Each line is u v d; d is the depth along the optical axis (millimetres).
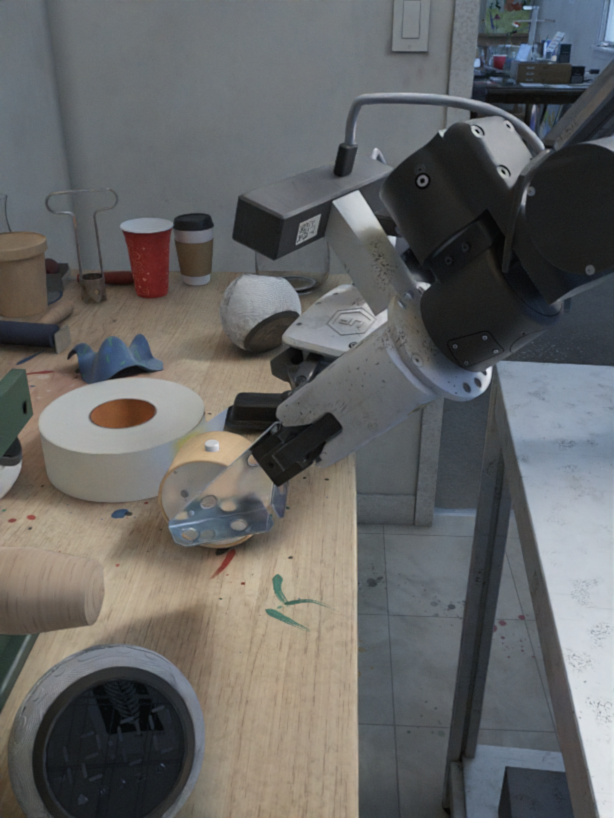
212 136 1664
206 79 1613
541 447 803
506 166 379
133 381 841
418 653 1678
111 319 1148
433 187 396
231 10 1553
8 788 467
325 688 535
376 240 444
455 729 1246
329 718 513
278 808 456
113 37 1586
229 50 1586
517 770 1134
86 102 1645
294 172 1690
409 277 451
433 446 1969
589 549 654
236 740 498
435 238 400
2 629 290
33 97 1509
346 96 1615
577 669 537
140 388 826
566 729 530
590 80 5117
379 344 421
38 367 999
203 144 1673
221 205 1730
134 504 729
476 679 1193
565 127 672
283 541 680
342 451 458
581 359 3050
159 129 1663
